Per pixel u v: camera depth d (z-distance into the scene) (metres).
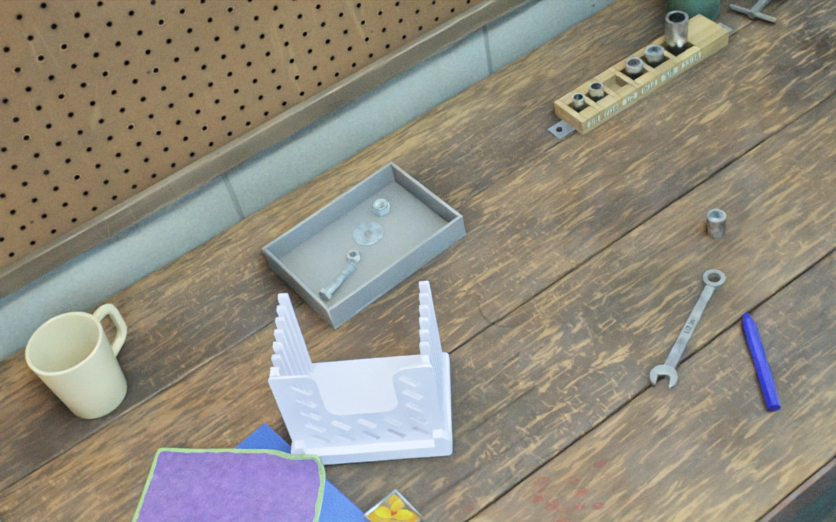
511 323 1.199
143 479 1.131
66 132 1.140
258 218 1.371
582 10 1.545
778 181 1.283
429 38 1.361
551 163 1.359
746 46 1.456
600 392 1.121
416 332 1.209
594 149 1.365
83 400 1.161
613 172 1.333
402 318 1.226
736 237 1.235
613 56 1.484
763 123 1.352
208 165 1.266
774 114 1.360
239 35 1.201
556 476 1.062
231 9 1.176
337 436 1.083
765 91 1.391
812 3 1.497
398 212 1.335
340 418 1.058
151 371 1.228
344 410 1.136
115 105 1.157
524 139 1.397
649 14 1.535
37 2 1.041
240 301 1.280
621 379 1.128
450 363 1.174
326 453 1.092
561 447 1.084
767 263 1.203
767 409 1.078
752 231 1.237
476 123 1.432
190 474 1.117
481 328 1.200
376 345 1.205
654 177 1.317
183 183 1.259
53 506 1.124
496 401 1.132
